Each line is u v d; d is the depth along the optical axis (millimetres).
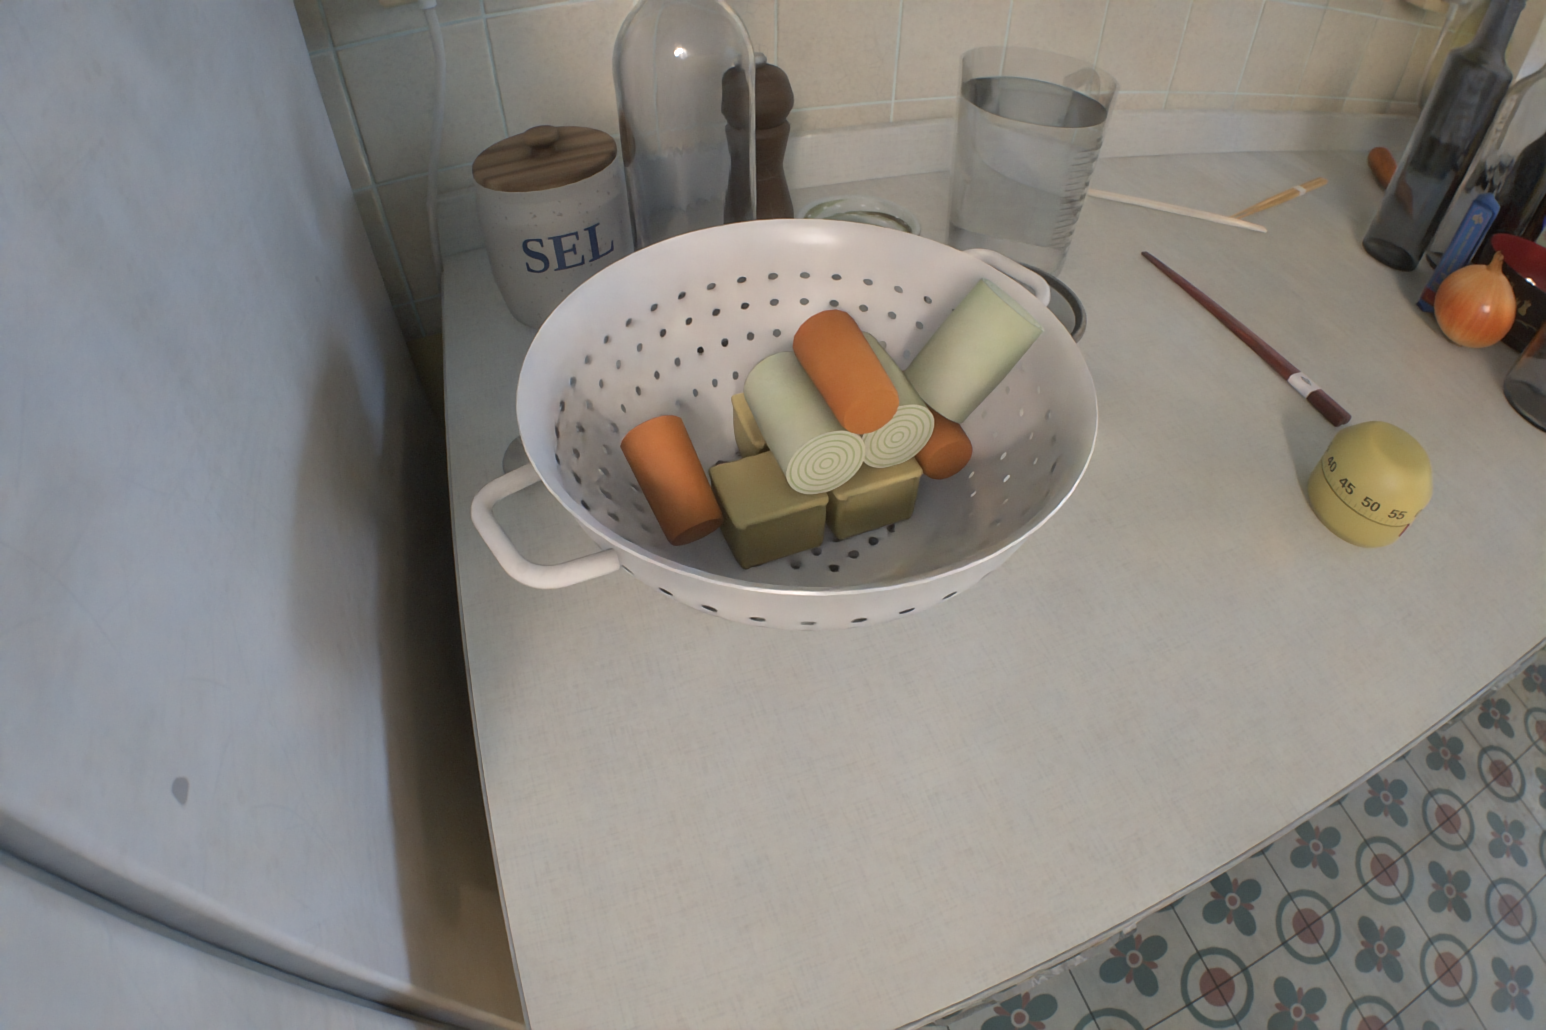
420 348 647
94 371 159
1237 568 376
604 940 259
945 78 629
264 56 324
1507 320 479
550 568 248
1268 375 489
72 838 115
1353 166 792
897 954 257
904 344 401
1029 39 623
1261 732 313
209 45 254
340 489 350
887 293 398
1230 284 569
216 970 145
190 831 155
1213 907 1028
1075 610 359
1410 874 1027
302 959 192
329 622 293
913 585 242
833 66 591
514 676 334
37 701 116
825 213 592
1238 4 648
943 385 326
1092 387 300
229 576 215
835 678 336
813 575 341
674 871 278
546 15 488
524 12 482
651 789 300
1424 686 323
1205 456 432
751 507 325
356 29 445
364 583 353
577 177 432
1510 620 348
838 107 621
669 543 342
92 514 149
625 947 258
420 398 605
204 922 155
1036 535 391
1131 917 262
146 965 121
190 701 174
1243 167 747
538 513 398
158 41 208
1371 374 497
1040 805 295
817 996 247
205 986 137
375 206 542
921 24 585
